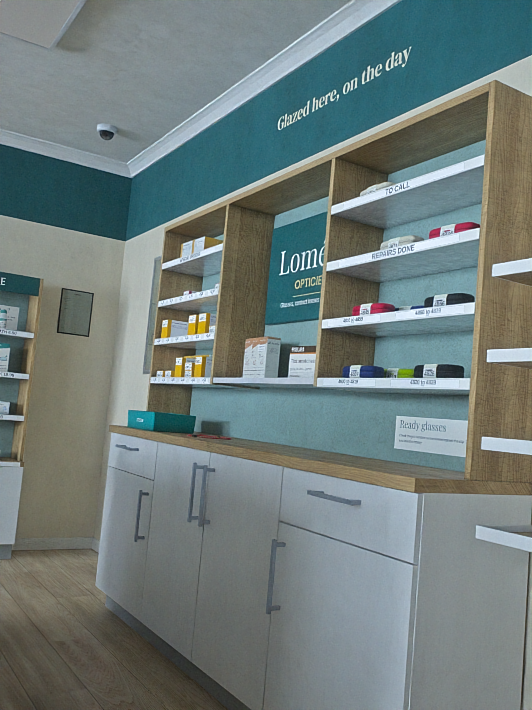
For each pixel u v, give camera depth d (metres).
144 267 4.673
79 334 4.861
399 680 1.685
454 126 2.140
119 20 3.142
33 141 4.683
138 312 4.669
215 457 2.602
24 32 3.257
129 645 2.994
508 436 1.876
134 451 3.282
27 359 4.515
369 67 2.810
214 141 3.973
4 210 4.629
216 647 2.433
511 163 1.909
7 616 3.236
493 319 1.857
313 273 2.890
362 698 1.786
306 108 3.179
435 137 2.233
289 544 2.136
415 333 2.343
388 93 2.688
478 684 1.795
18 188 4.679
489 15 2.289
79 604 3.524
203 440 2.724
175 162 4.429
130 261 4.918
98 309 4.943
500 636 1.841
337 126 2.953
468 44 2.355
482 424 1.826
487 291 1.848
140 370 4.516
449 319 1.986
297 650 2.040
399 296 2.472
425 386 1.969
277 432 3.034
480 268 1.850
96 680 2.589
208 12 3.016
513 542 1.359
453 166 1.978
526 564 1.902
